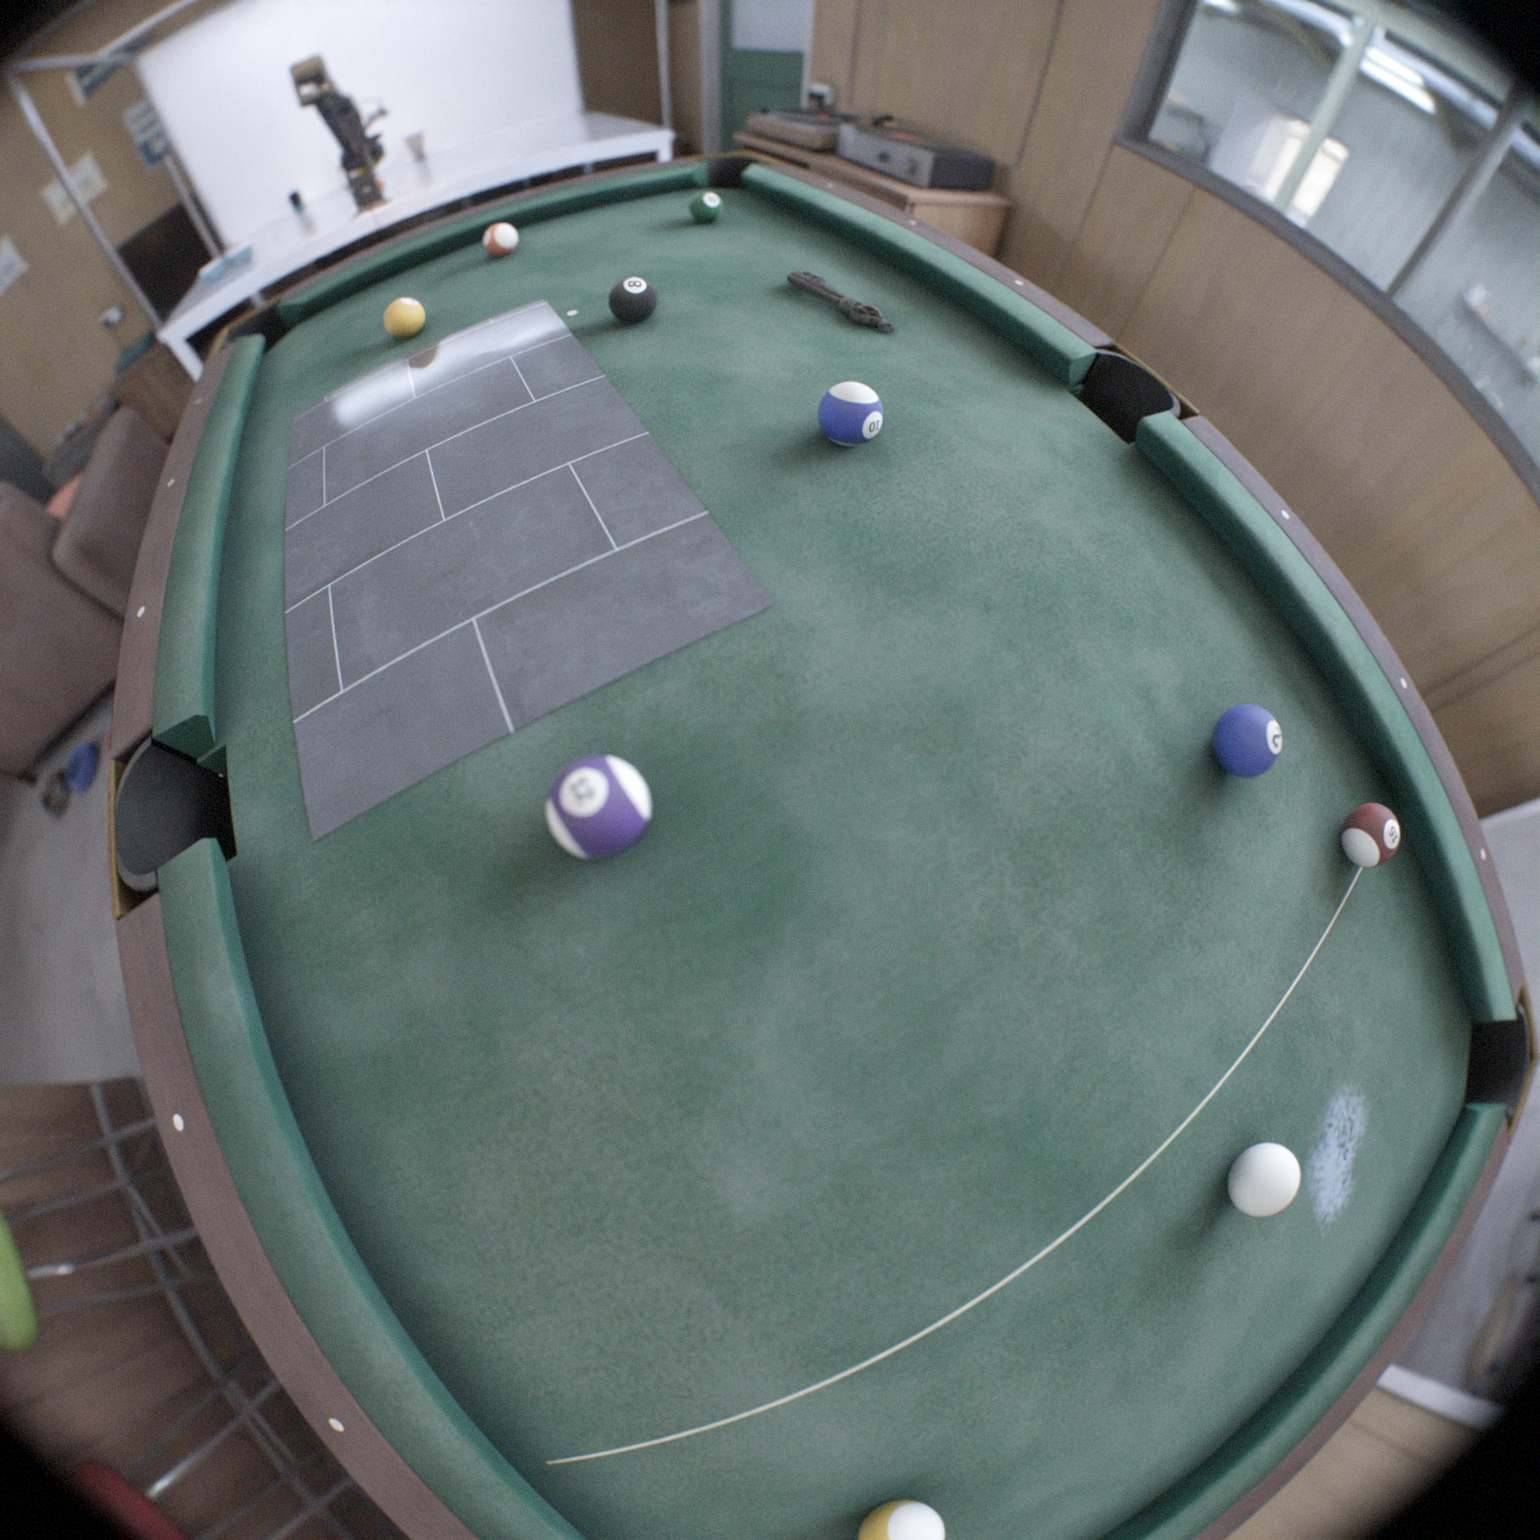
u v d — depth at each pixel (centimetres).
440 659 31.3
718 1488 12.7
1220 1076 22.0
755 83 144.2
